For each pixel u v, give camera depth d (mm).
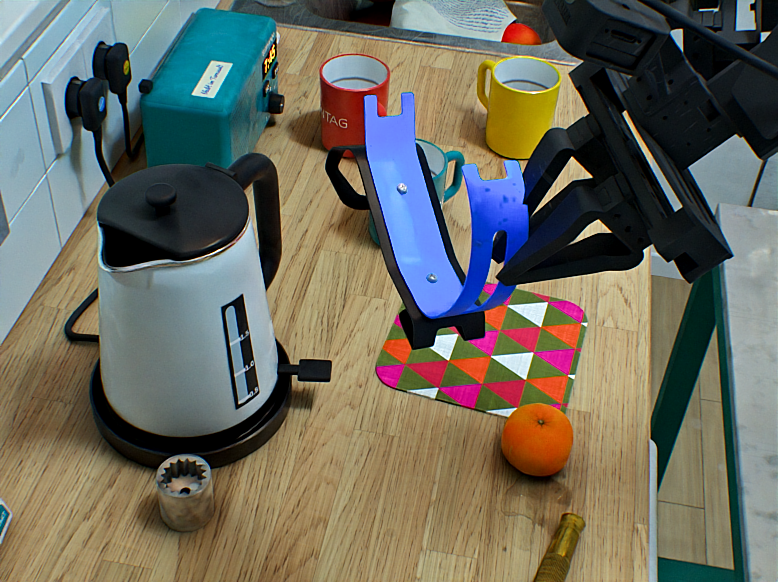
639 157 584
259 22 1268
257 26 1261
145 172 885
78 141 1139
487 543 897
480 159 1299
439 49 1485
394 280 669
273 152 1290
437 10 1786
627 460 969
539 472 933
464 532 904
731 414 1040
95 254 1140
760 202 2352
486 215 586
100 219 843
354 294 1113
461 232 1195
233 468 942
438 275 678
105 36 1142
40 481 922
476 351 1057
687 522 2022
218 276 842
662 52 523
